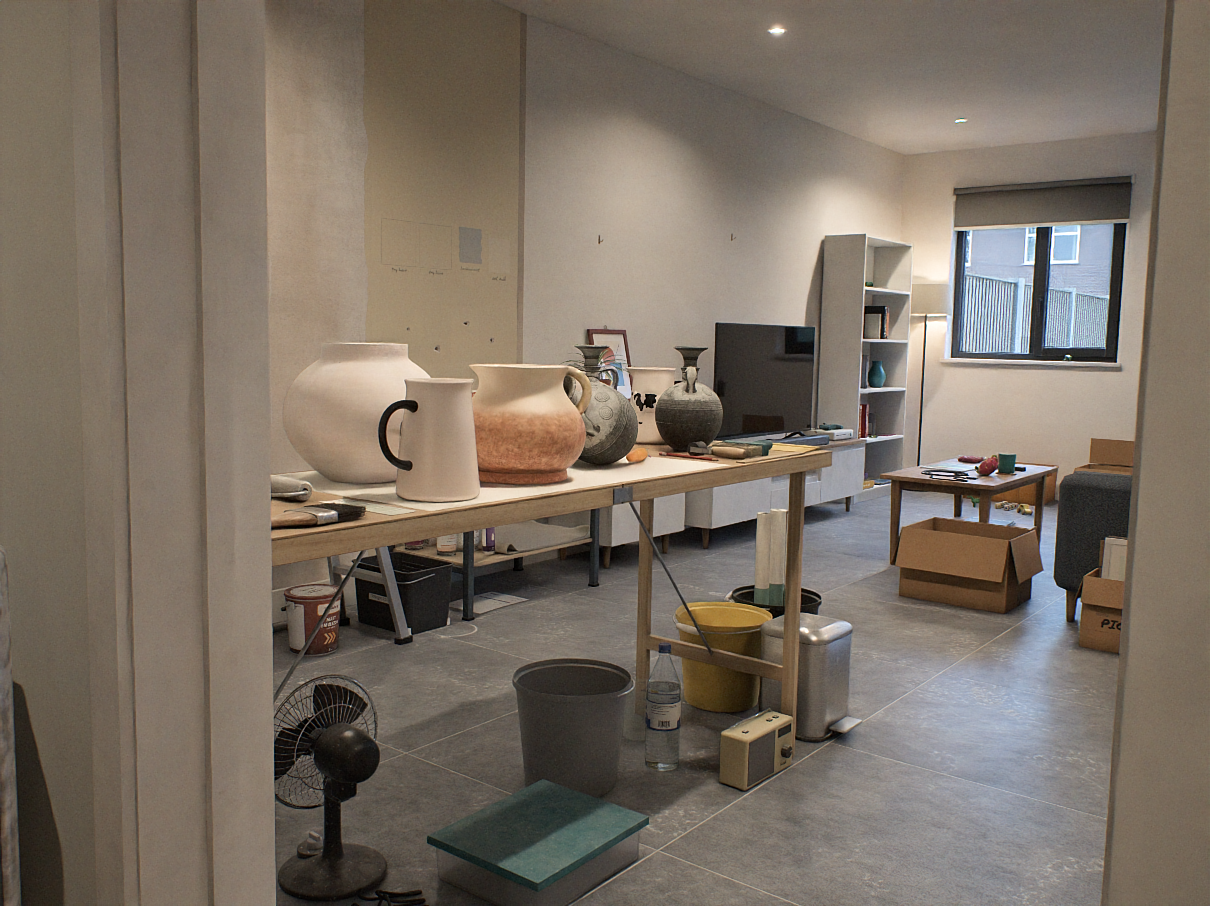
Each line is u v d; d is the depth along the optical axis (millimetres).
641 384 2786
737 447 2533
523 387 1961
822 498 6344
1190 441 448
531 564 5024
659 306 5720
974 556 4298
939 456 8050
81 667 1133
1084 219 7280
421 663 3474
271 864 1216
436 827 2318
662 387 2778
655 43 5164
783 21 4769
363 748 2000
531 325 4933
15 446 1197
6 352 1195
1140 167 7058
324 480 1981
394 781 2552
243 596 1152
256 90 1115
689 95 5782
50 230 1108
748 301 6441
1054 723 3037
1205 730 452
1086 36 4904
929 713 3099
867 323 7479
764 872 2150
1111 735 2952
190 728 1114
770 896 2057
